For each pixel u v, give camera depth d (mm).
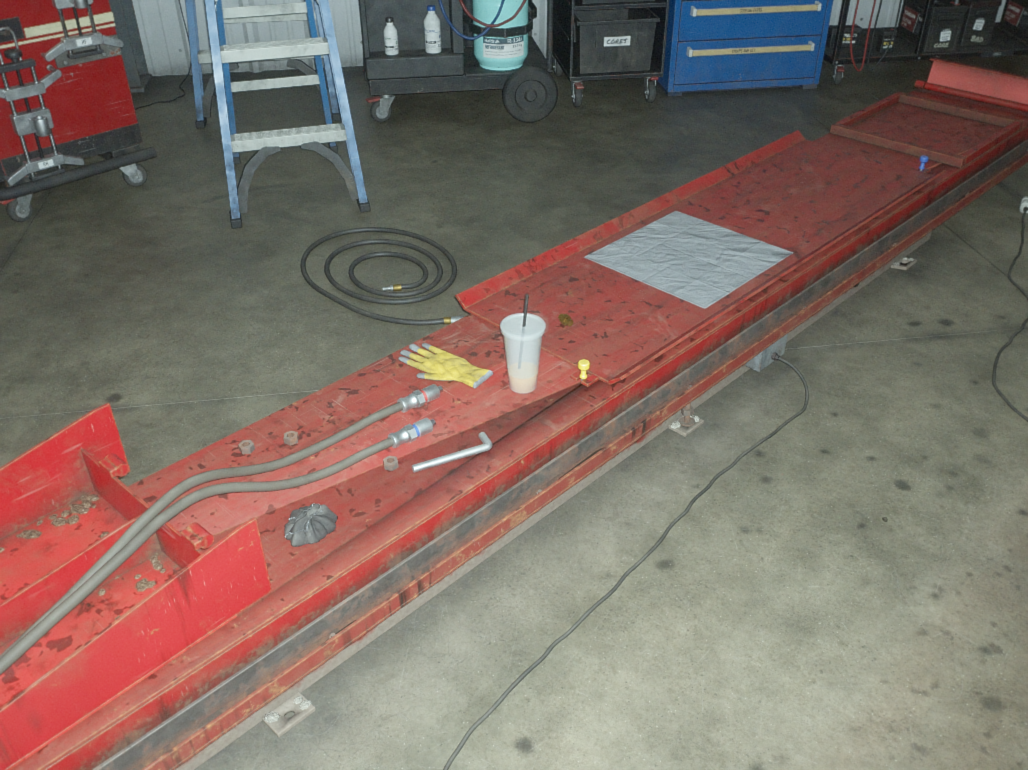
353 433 1937
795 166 3085
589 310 2332
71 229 3359
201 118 4192
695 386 2194
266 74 4853
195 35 4079
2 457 2307
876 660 1792
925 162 3044
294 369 2617
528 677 1764
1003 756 1623
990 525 2091
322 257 3170
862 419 2413
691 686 1745
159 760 1406
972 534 2069
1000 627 1855
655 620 1875
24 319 2848
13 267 3124
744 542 2052
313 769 1611
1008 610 1891
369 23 4061
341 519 1741
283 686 1544
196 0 4674
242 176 3332
